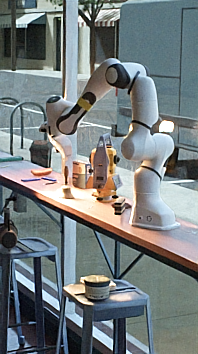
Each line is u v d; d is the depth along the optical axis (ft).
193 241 10.658
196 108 34.180
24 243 14.518
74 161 14.455
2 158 17.348
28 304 17.932
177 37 35.164
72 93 15.682
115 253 13.447
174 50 35.441
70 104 12.454
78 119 12.133
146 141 11.275
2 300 13.840
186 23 34.470
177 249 10.240
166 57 36.064
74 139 15.849
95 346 15.101
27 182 14.808
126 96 39.564
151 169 11.437
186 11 34.415
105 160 12.909
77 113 12.082
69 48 15.512
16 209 15.387
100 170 12.950
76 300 11.498
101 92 11.956
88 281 11.388
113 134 40.874
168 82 36.041
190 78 34.450
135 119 11.374
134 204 11.529
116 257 13.440
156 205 11.407
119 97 40.211
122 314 11.449
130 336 15.685
